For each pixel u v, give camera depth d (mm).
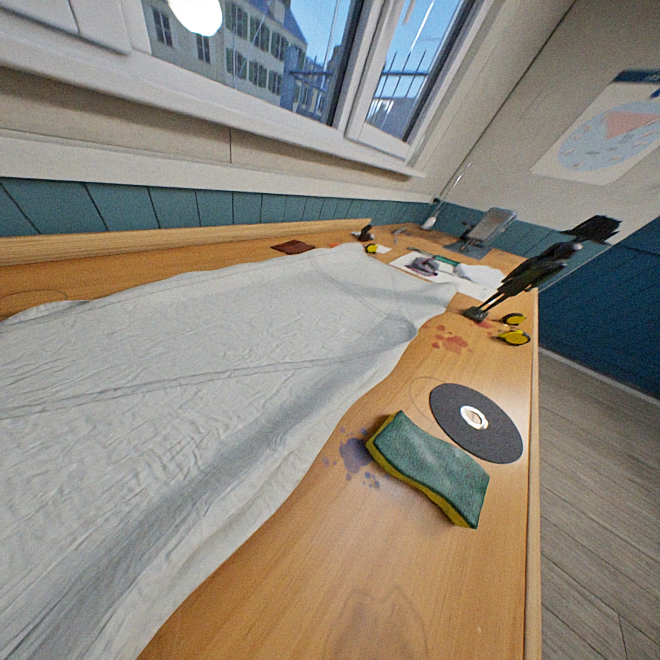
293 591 154
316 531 181
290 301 433
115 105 352
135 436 202
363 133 757
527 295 766
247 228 658
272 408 246
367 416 274
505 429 294
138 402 227
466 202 1592
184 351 293
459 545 190
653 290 1348
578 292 1560
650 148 1055
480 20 742
